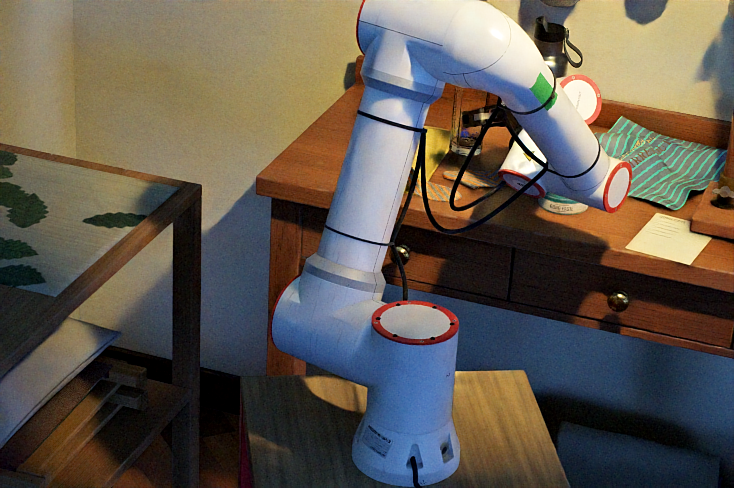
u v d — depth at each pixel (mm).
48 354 2818
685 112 3226
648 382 3476
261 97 3515
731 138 2870
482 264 2948
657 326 2884
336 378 2694
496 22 2375
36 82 3502
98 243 2707
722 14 3130
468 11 2378
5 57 3370
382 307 2453
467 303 3544
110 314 3861
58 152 3647
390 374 2403
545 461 2524
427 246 2970
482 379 2713
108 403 2969
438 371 2402
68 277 2607
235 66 3507
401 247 2958
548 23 3098
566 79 2751
